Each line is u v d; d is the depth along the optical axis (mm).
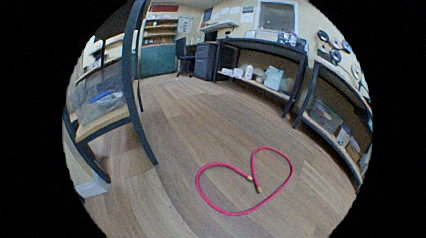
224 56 1552
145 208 223
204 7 1378
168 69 2117
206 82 1637
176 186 342
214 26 1487
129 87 180
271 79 1010
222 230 221
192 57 1635
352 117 371
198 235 194
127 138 468
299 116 756
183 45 1370
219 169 442
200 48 1418
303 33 538
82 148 87
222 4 1070
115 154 352
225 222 250
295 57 762
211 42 1190
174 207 269
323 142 740
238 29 1315
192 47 1842
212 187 367
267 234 188
